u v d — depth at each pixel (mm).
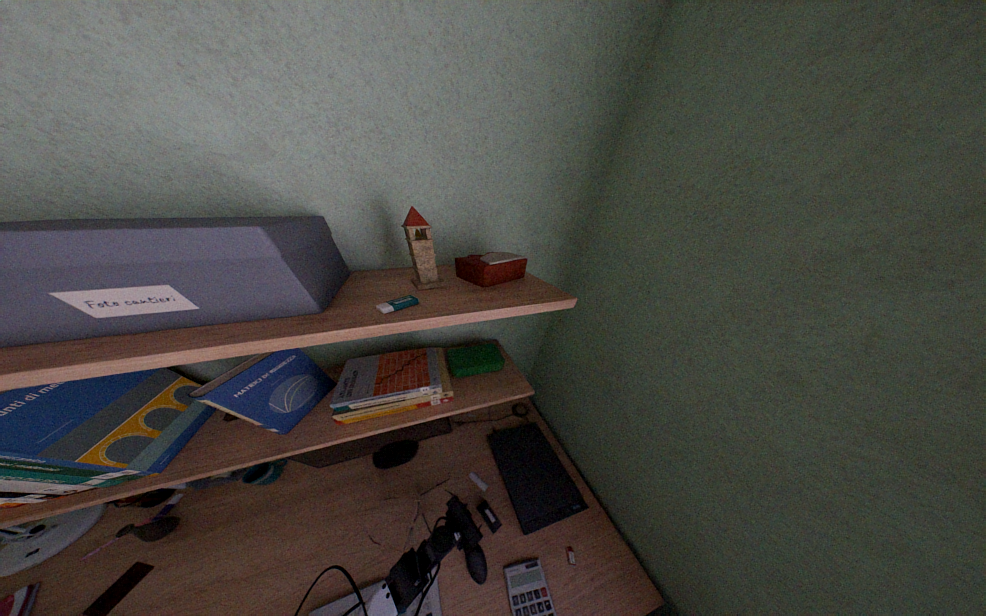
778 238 269
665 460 494
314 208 371
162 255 196
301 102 286
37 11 204
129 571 618
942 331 196
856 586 277
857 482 257
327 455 722
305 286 260
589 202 508
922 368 207
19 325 208
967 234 178
